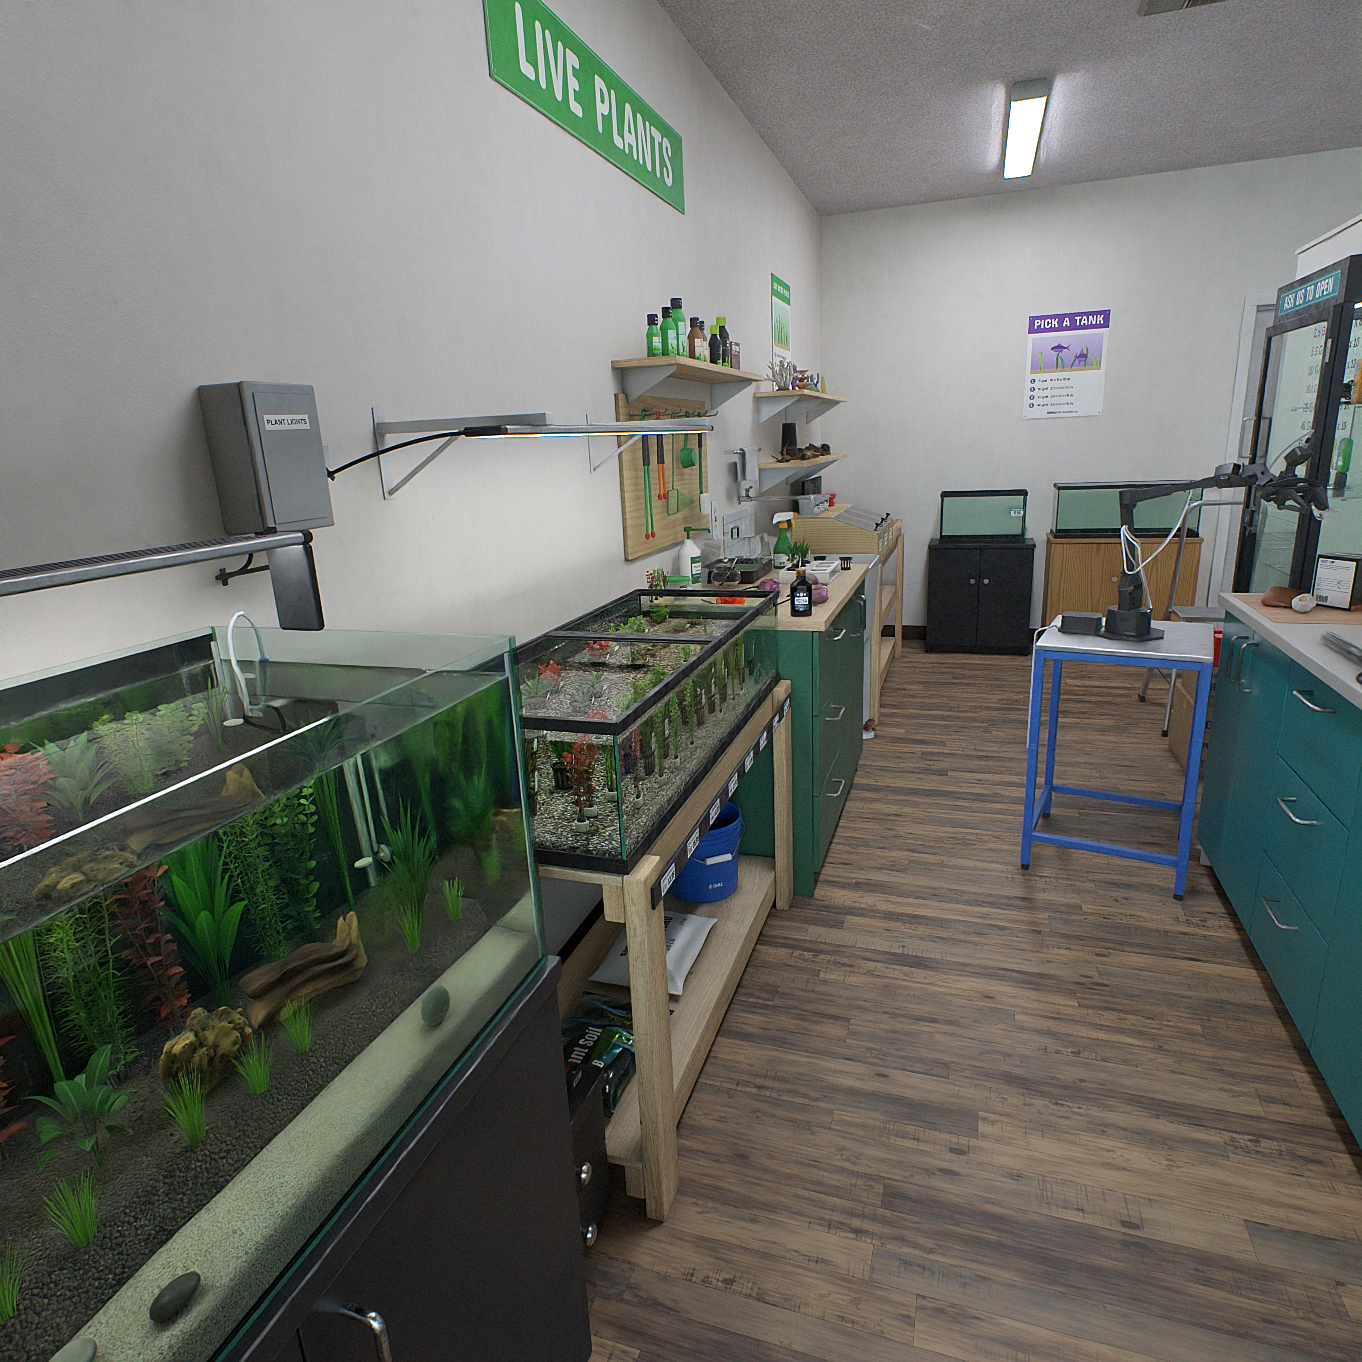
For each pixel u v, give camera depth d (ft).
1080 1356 4.386
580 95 7.167
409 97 5.105
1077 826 10.122
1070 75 11.116
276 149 4.174
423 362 5.347
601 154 7.603
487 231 5.964
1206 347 16.228
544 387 6.843
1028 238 16.679
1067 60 10.650
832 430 18.838
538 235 6.644
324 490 4.218
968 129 12.955
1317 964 5.919
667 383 9.523
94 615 3.410
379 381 4.964
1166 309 16.270
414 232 5.206
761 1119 6.005
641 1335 4.592
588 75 7.291
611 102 7.753
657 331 8.025
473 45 5.706
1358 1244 4.903
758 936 8.205
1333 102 12.553
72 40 3.230
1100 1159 5.549
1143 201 15.933
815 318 17.709
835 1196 5.372
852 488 19.035
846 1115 6.005
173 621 3.750
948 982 7.391
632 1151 5.257
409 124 5.116
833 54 10.165
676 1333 4.594
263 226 4.120
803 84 10.995
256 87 4.044
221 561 3.975
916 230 17.263
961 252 17.112
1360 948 5.303
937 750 12.718
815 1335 4.550
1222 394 16.348
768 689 7.768
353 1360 2.496
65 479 3.278
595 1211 5.034
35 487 3.175
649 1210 5.259
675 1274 4.919
